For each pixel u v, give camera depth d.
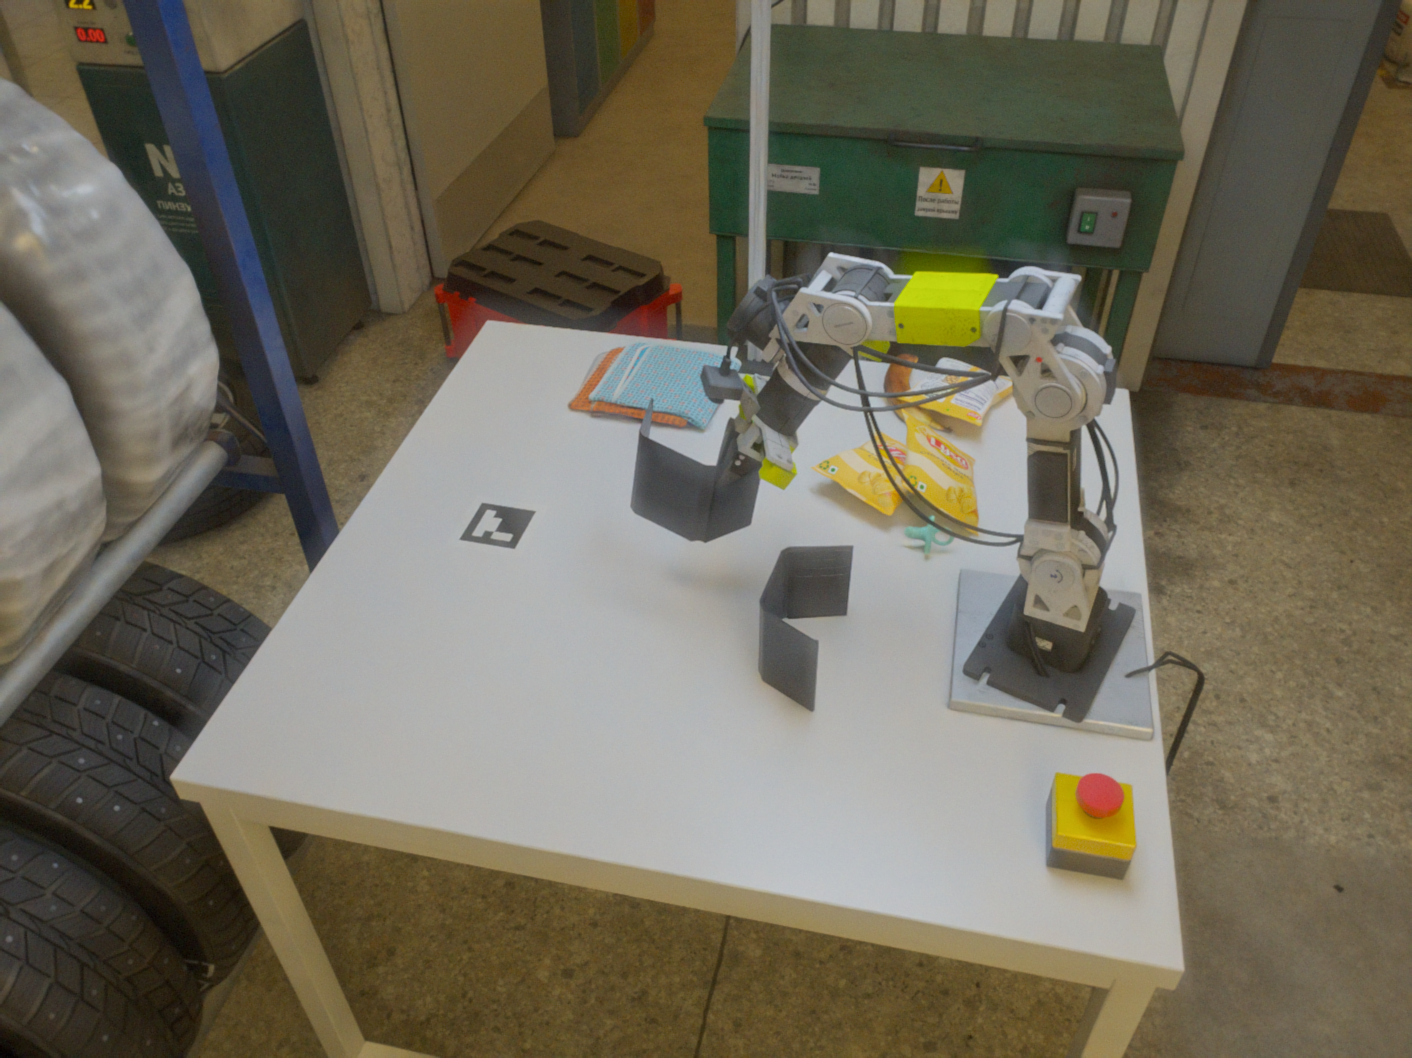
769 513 1.418
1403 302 3.414
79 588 1.289
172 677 1.505
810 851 1.056
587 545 1.378
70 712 1.404
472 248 3.743
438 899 1.966
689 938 1.906
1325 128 2.712
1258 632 2.412
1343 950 1.875
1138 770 1.120
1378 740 2.196
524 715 1.182
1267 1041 1.765
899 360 1.045
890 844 1.061
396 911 1.950
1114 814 1.001
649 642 1.257
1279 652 2.369
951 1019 1.797
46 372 1.066
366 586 1.329
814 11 2.642
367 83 3.044
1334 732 2.211
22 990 1.227
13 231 1.074
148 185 2.788
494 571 1.345
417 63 3.206
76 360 1.142
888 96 2.291
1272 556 2.587
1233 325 3.076
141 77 2.606
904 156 2.203
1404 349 3.222
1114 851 1.004
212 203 1.244
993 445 1.517
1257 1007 1.805
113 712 1.434
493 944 1.902
